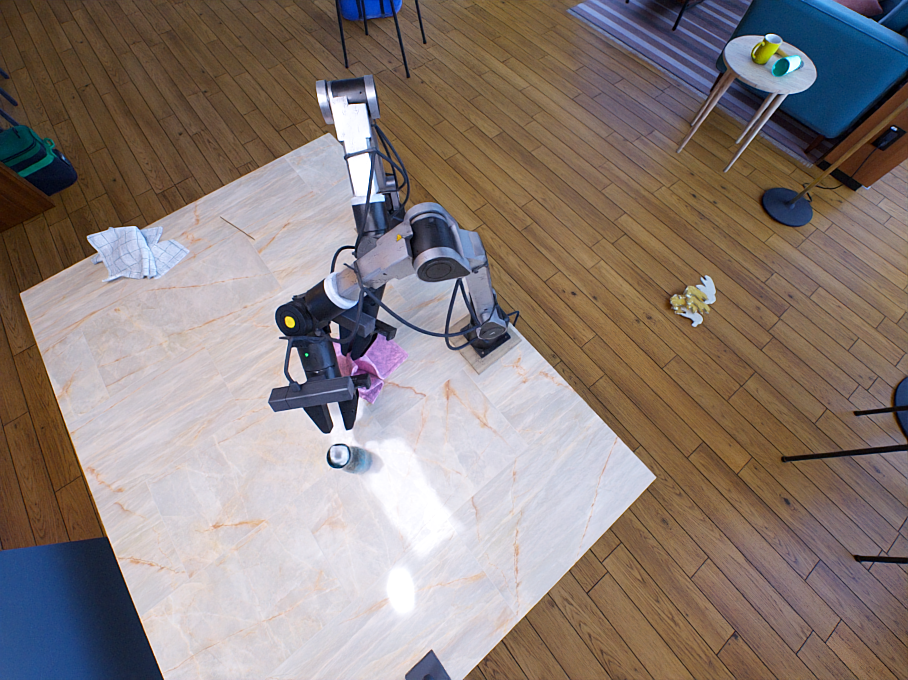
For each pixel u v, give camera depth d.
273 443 0.776
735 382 1.624
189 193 2.035
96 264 0.950
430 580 0.681
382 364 0.843
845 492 1.445
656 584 1.321
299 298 0.557
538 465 0.763
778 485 1.456
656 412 1.570
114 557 0.834
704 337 1.710
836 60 1.828
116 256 0.918
